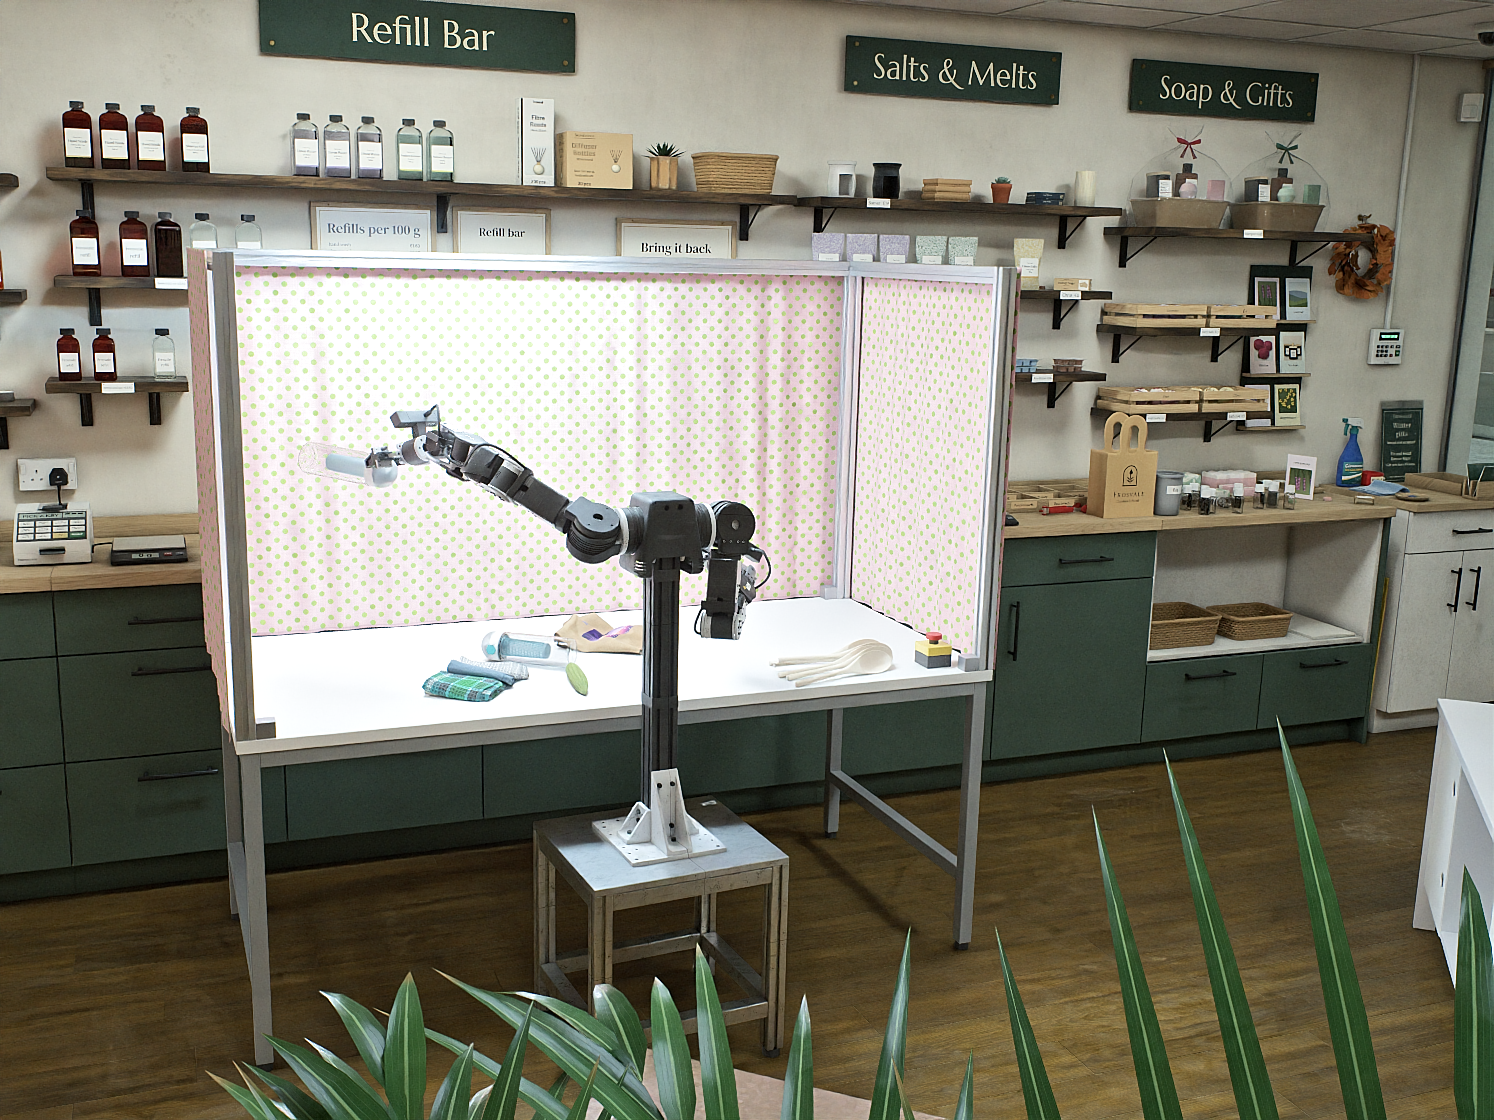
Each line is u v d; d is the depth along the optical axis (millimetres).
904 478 4074
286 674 3514
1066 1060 3334
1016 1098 3179
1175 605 5522
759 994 3325
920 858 4427
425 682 3368
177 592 3930
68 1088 3132
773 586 4378
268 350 3717
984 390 3677
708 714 3436
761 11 4696
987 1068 3294
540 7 4450
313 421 3796
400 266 3747
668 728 3232
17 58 3986
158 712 3974
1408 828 4754
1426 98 5706
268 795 4126
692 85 4664
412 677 3514
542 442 4033
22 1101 3081
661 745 3233
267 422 3747
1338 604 5627
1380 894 4252
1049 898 4173
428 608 4003
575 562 4130
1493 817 3103
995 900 4152
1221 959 634
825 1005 3552
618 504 4152
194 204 4215
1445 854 3703
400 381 3852
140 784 3995
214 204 4234
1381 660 5645
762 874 3208
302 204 4319
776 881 3225
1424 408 6014
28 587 3778
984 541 3624
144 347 4243
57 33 4008
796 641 3920
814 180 4874
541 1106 643
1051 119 5143
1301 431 5811
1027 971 3744
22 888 4004
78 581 3818
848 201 4696
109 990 3542
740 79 4716
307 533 3840
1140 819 4776
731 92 4714
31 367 4148
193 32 4126
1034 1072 632
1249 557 5800
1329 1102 3192
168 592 3922
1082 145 5207
